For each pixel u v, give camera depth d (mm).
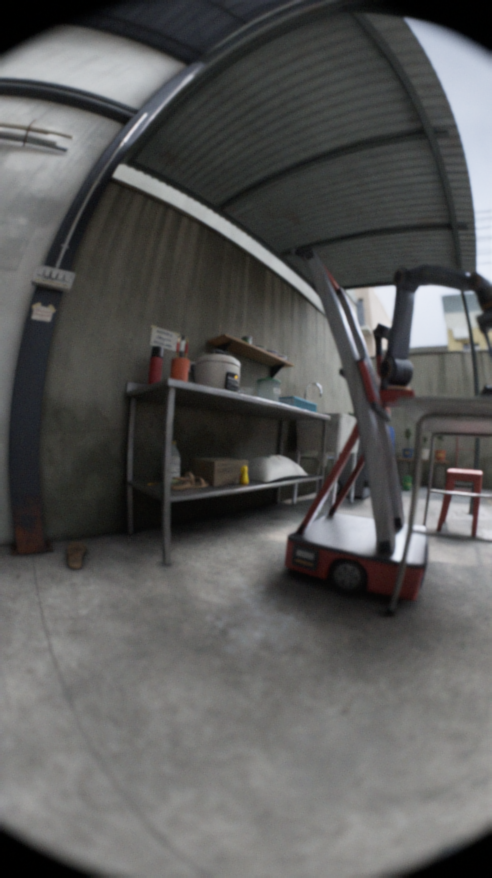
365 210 1444
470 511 1860
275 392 1658
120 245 1219
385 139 688
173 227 1469
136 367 1424
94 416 1258
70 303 1076
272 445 2413
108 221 1117
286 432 2572
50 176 721
